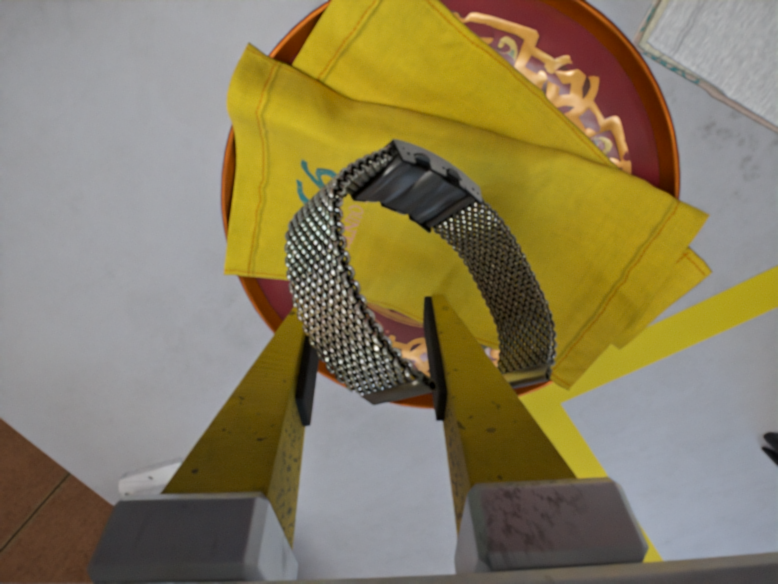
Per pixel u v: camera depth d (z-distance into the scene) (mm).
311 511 516
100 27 296
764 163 300
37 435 498
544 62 219
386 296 285
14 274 397
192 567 56
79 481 948
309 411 94
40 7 293
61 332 424
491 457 71
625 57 201
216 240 364
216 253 370
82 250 379
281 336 100
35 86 318
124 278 389
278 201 258
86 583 862
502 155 220
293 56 217
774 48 262
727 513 462
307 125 204
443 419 95
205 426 466
